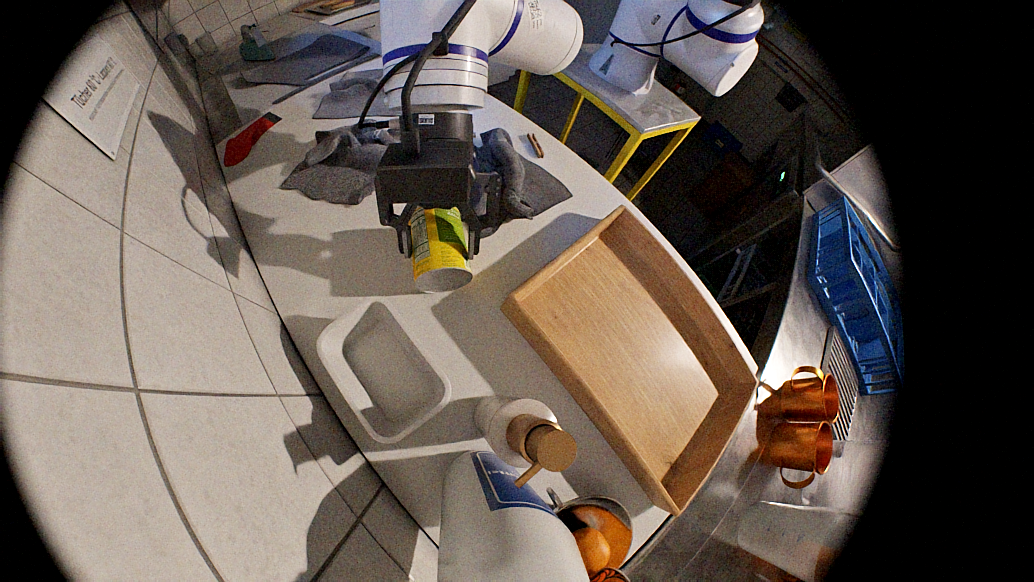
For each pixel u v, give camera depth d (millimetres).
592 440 313
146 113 206
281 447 187
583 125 1739
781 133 1184
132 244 132
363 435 319
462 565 109
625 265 375
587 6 1448
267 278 383
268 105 531
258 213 421
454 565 113
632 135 482
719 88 304
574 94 1886
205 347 172
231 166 468
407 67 160
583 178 435
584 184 431
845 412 257
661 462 291
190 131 369
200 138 418
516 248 391
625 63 438
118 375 84
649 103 483
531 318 307
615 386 324
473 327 358
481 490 179
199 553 69
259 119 512
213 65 724
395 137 458
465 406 330
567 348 340
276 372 261
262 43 577
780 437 268
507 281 376
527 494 167
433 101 178
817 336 340
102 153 112
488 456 272
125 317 106
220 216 345
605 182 434
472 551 114
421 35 141
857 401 277
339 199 417
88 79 86
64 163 71
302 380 309
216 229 308
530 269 381
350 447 302
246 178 452
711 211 1436
